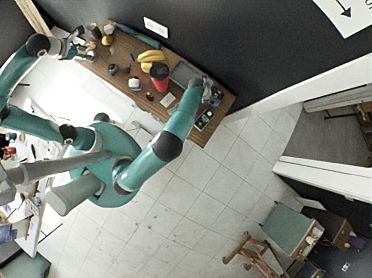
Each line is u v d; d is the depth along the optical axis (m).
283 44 0.350
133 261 1.705
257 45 0.428
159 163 0.404
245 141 1.828
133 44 0.774
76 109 1.557
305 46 0.297
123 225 1.678
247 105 0.887
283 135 1.903
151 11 0.533
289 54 0.368
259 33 0.374
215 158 1.787
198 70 0.828
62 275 1.541
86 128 0.640
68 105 1.537
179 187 1.747
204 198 1.789
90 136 0.640
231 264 1.893
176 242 1.769
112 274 1.668
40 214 0.858
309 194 1.589
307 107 1.862
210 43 0.572
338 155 2.129
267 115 1.859
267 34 0.358
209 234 1.819
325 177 1.017
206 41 0.574
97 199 0.732
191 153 1.750
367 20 0.097
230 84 0.797
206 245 1.822
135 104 1.269
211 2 0.357
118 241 1.673
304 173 1.302
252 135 1.838
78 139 0.577
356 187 0.665
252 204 1.878
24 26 0.923
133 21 0.676
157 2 0.459
